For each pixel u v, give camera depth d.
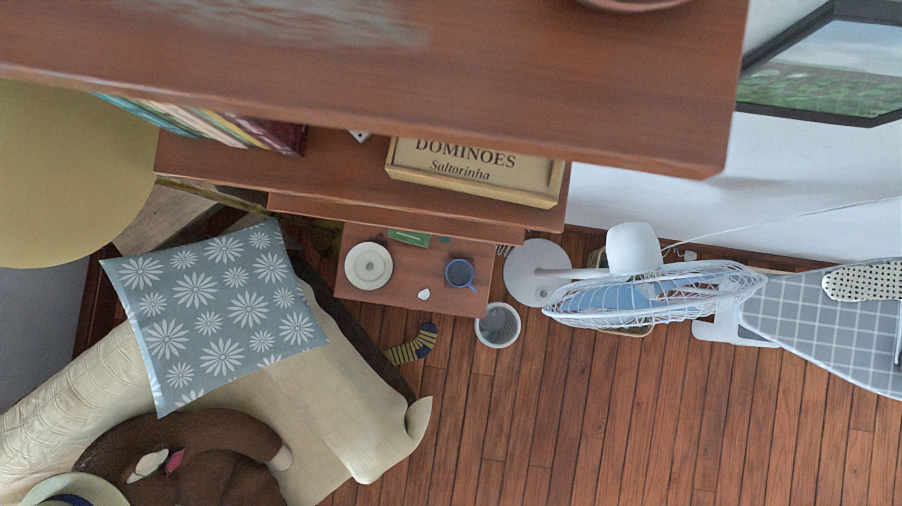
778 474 1.753
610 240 0.772
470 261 1.167
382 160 0.443
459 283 1.159
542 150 0.178
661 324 1.766
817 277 0.891
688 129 0.171
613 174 0.859
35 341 1.471
